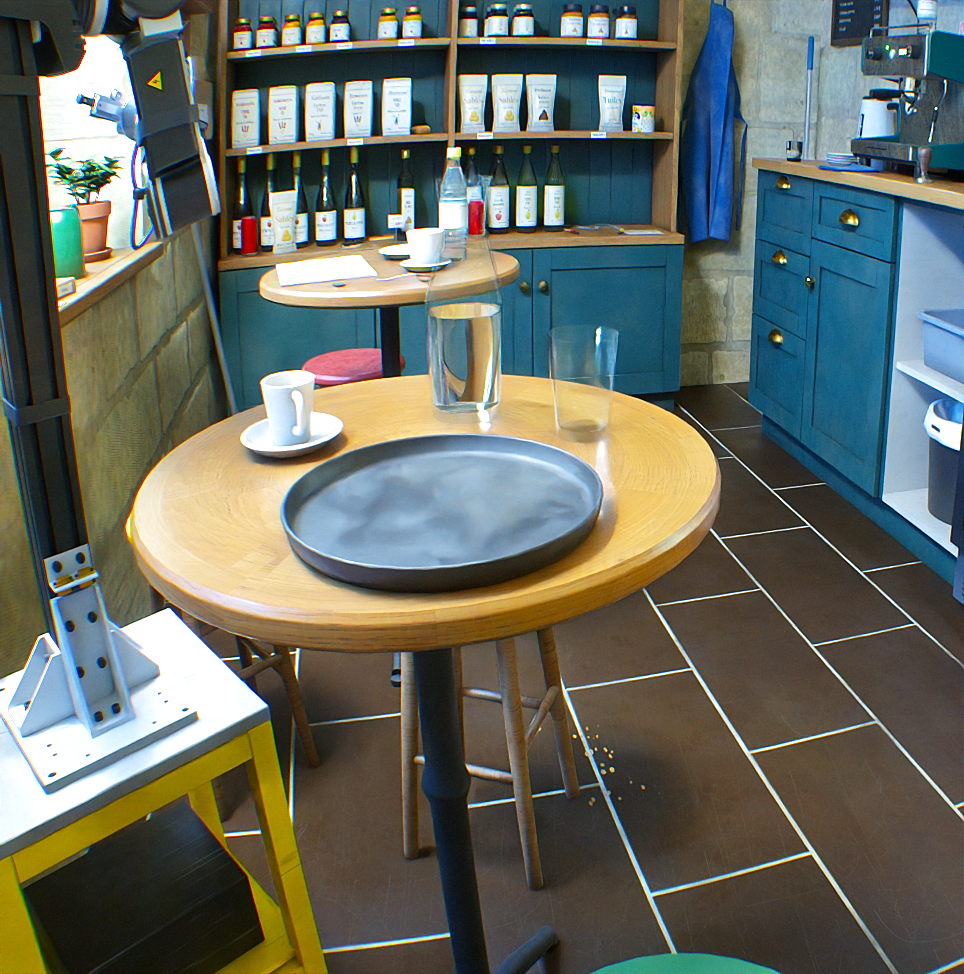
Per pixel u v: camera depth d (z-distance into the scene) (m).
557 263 3.426
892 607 2.391
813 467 3.254
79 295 1.383
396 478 0.801
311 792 1.546
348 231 3.180
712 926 1.379
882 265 2.628
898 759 1.805
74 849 0.736
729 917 1.400
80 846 0.741
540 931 1.285
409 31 3.073
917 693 2.026
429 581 0.617
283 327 3.055
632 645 2.149
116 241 1.970
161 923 0.889
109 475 1.667
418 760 1.398
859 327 2.791
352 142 3.079
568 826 1.567
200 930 0.933
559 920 1.360
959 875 1.502
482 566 0.629
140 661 0.916
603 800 1.641
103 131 1.885
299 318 3.073
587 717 1.874
